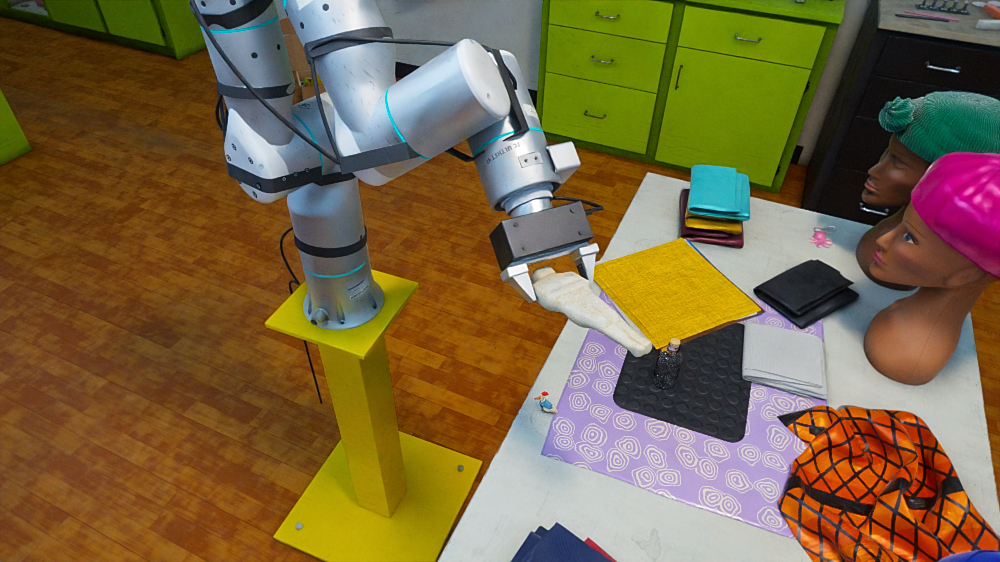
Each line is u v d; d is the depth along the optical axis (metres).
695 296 1.237
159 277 2.476
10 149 3.106
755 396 1.059
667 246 1.356
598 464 0.957
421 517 1.726
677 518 0.894
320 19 0.737
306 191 1.065
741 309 1.211
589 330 1.170
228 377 2.102
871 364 1.113
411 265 2.549
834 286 1.225
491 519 0.890
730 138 2.896
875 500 0.914
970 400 1.058
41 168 3.068
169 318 2.307
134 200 2.872
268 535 1.695
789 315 1.188
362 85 0.757
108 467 1.843
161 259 2.559
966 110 1.061
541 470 0.950
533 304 2.386
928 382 1.086
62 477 1.816
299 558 1.649
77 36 4.361
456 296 2.414
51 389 2.055
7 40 4.296
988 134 1.050
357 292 1.197
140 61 4.048
